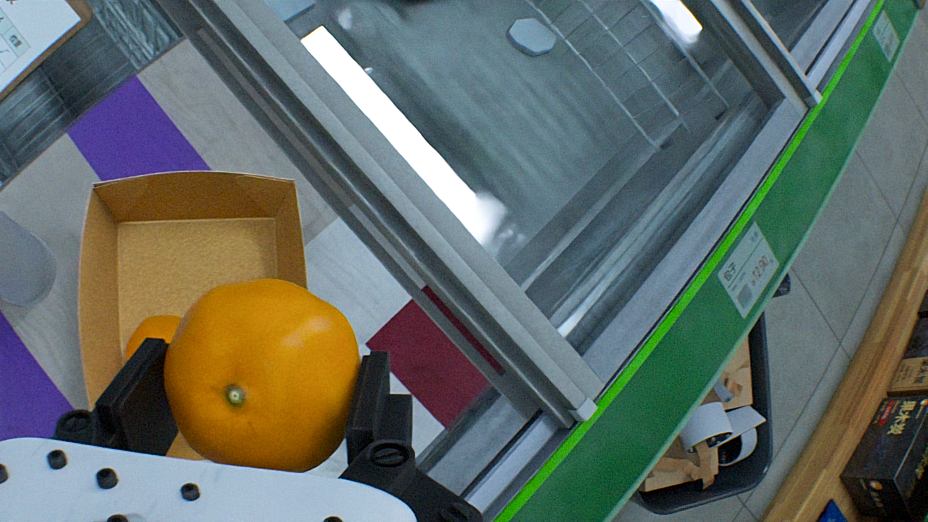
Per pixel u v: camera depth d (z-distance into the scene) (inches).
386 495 4.49
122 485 4.17
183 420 6.50
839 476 60.42
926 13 97.21
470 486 19.79
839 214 73.95
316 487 4.46
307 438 6.59
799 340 67.62
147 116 18.24
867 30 30.54
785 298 67.78
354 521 4.19
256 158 19.27
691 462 38.51
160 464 4.47
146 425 6.53
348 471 5.47
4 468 3.98
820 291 70.21
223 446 6.40
